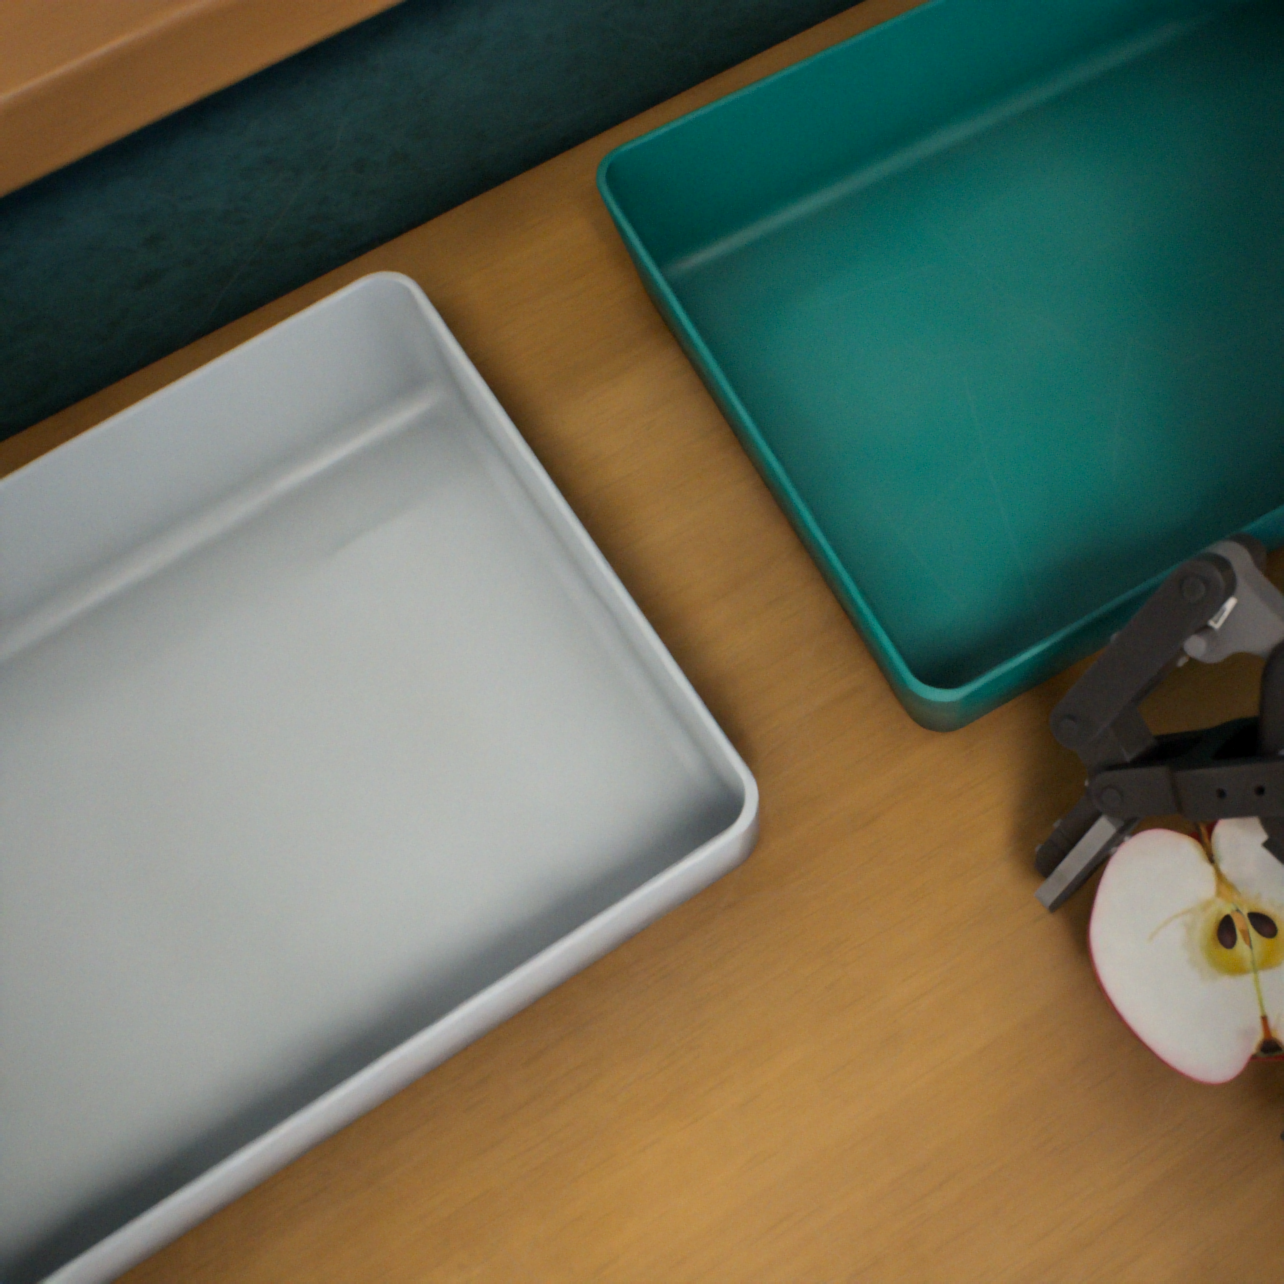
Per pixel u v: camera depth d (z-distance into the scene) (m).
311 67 0.323
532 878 0.328
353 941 0.323
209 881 0.326
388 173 0.364
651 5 0.366
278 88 0.322
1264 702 0.247
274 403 0.332
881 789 0.338
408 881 0.327
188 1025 0.317
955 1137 0.316
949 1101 0.318
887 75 0.355
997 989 0.325
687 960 0.326
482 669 0.342
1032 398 0.365
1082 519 0.356
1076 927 0.330
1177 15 0.396
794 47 0.399
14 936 0.322
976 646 0.346
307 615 0.345
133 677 0.340
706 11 0.379
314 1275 0.305
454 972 0.321
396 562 0.349
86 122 0.285
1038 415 0.364
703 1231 0.309
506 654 0.343
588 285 0.376
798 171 0.369
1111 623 0.312
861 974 0.326
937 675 0.343
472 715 0.339
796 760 0.340
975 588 0.350
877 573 0.351
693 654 0.347
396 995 0.320
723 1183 0.312
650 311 0.374
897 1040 0.322
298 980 0.320
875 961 0.327
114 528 0.333
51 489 0.312
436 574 0.349
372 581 0.348
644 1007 0.323
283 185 0.348
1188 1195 0.313
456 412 0.360
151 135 0.314
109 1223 0.305
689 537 0.356
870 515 0.355
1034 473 0.359
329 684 0.340
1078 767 0.340
